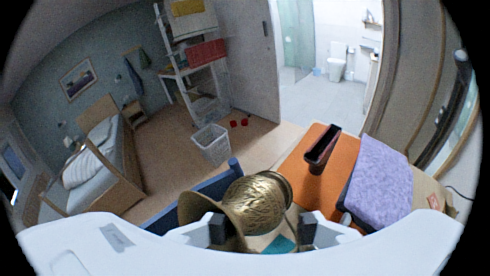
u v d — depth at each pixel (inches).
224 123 74.00
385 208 5.75
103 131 53.74
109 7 39.83
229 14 43.89
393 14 8.82
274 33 38.64
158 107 110.34
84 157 33.40
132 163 55.02
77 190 28.12
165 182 50.83
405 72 15.32
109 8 40.94
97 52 55.01
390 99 22.74
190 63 44.40
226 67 62.86
